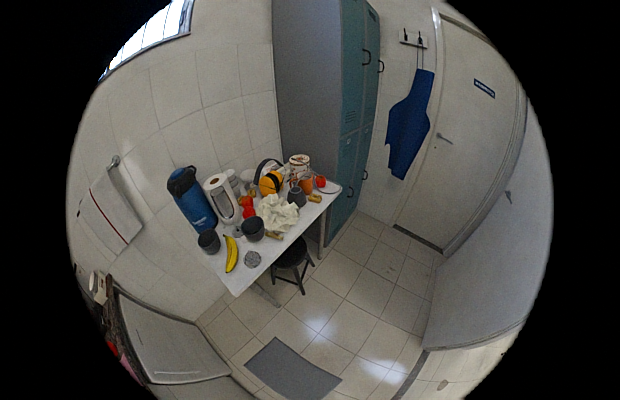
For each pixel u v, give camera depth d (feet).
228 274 1.496
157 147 1.178
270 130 2.654
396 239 4.541
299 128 2.499
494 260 1.173
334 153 2.386
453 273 2.512
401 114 2.721
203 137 1.707
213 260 1.607
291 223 1.986
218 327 2.671
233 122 1.984
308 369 2.086
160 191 1.438
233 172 2.205
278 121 2.692
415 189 3.796
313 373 2.003
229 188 1.771
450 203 3.154
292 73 1.835
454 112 1.900
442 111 2.119
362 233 4.798
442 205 3.380
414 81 1.936
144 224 1.304
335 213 3.625
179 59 0.733
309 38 1.264
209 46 0.916
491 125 1.241
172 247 1.840
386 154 3.646
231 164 2.328
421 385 1.034
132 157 0.890
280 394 1.508
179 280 2.080
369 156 4.023
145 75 0.474
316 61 1.510
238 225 2.008
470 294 1.503
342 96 1.760
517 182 0.752
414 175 3.389
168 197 1.581
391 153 3.527
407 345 2.182
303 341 2.638
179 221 1.860
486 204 2.098
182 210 1.494
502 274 0.804
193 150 1.667
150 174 1.222
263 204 2.225
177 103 1.126
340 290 3.551
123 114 0.502
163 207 1.551
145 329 0.754
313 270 3.989
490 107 1.006
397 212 4.393
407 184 3.672
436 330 1.905
